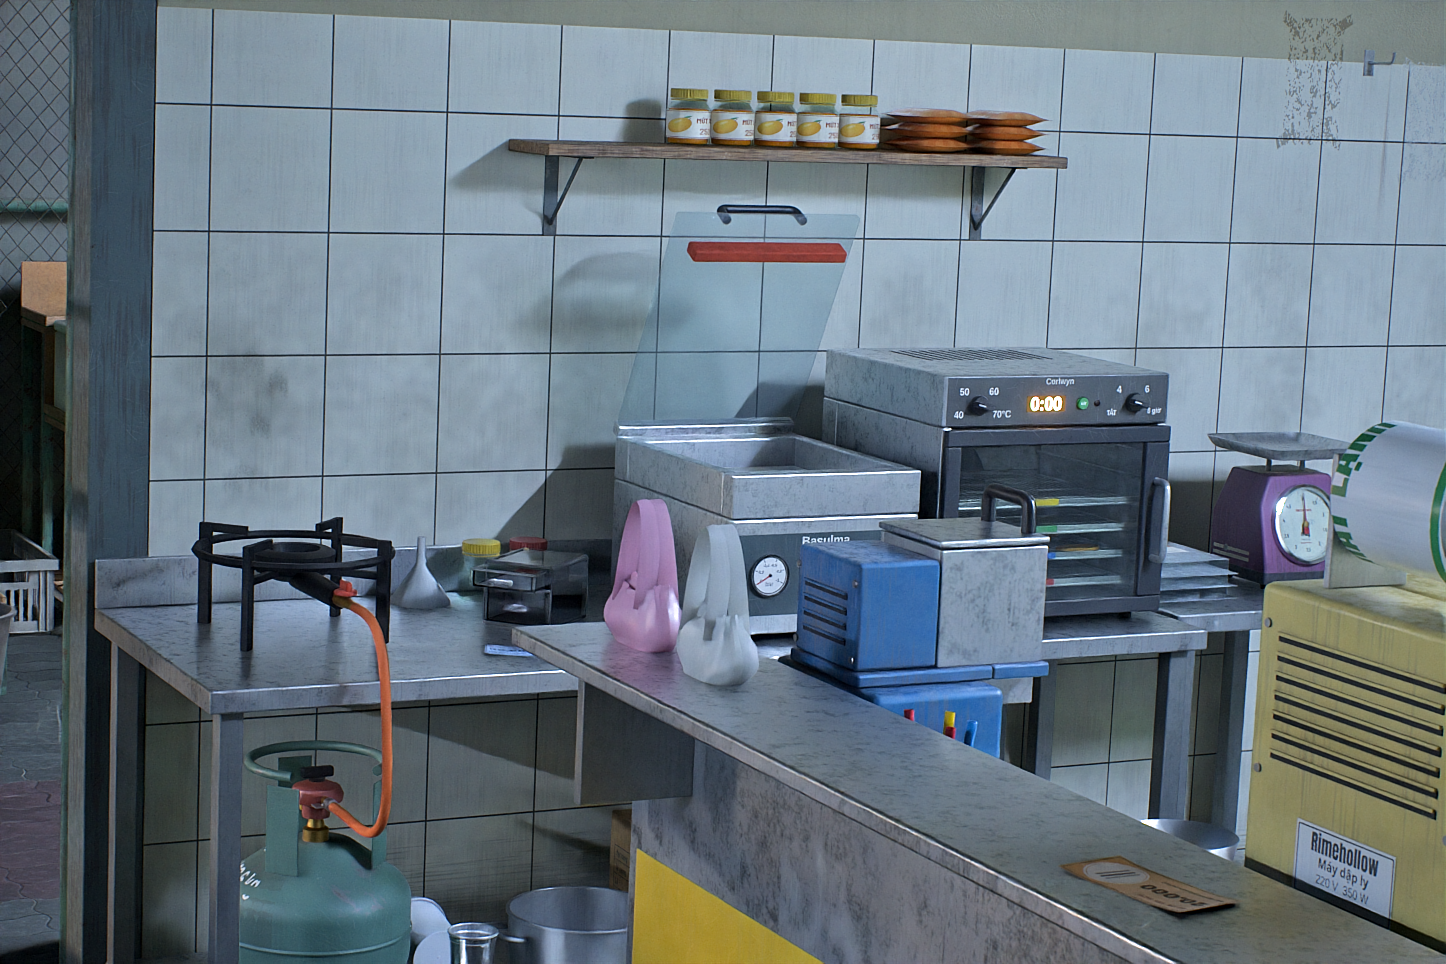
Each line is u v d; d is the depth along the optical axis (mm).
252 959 4414
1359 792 2267
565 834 5111
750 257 4751
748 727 2691
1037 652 3115
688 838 3076
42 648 8076
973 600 3068
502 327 4912
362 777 4921
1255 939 2106
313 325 4762
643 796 3038
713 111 4929
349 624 4615
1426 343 5815
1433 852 2192
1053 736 5550
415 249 4821
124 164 4583
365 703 4221
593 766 3006
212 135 4638
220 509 4738
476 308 4886
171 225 4630
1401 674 2214
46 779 6695
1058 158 5158
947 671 3057
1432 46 5711
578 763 3005
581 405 5000
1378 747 2241
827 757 2591
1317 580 2381
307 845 4488
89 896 4738
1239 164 5544
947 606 3055
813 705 2793
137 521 4680
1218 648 5696
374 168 4768
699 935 3057
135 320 4629
